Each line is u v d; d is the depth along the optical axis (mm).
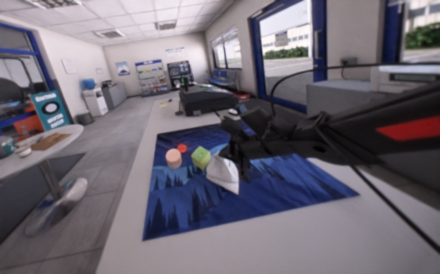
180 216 246
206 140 466
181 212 252
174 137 518
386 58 977
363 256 169
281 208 233
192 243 207
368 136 133
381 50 989
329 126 158
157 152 443
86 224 814
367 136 134
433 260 158
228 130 275
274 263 175
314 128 163
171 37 4518
